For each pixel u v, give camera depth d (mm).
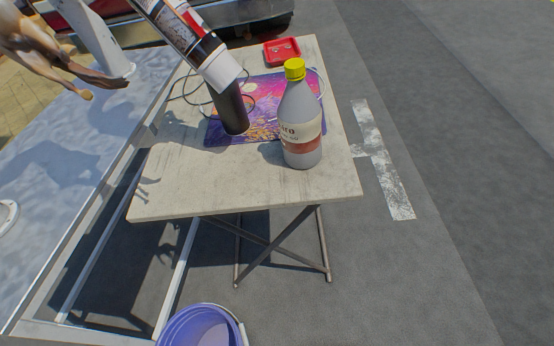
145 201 538
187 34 369
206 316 913
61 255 529
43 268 494
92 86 941
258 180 518
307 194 477
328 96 643
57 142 754
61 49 244
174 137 653
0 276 500
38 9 1672
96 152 690
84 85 958
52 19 1731
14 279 490
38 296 487
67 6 738
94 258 1080
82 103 874
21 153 753
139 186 568
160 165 598
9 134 2244
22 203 618
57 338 521
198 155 595
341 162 508
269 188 501
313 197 470
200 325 945
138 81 900
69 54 237
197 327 939
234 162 561
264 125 613
